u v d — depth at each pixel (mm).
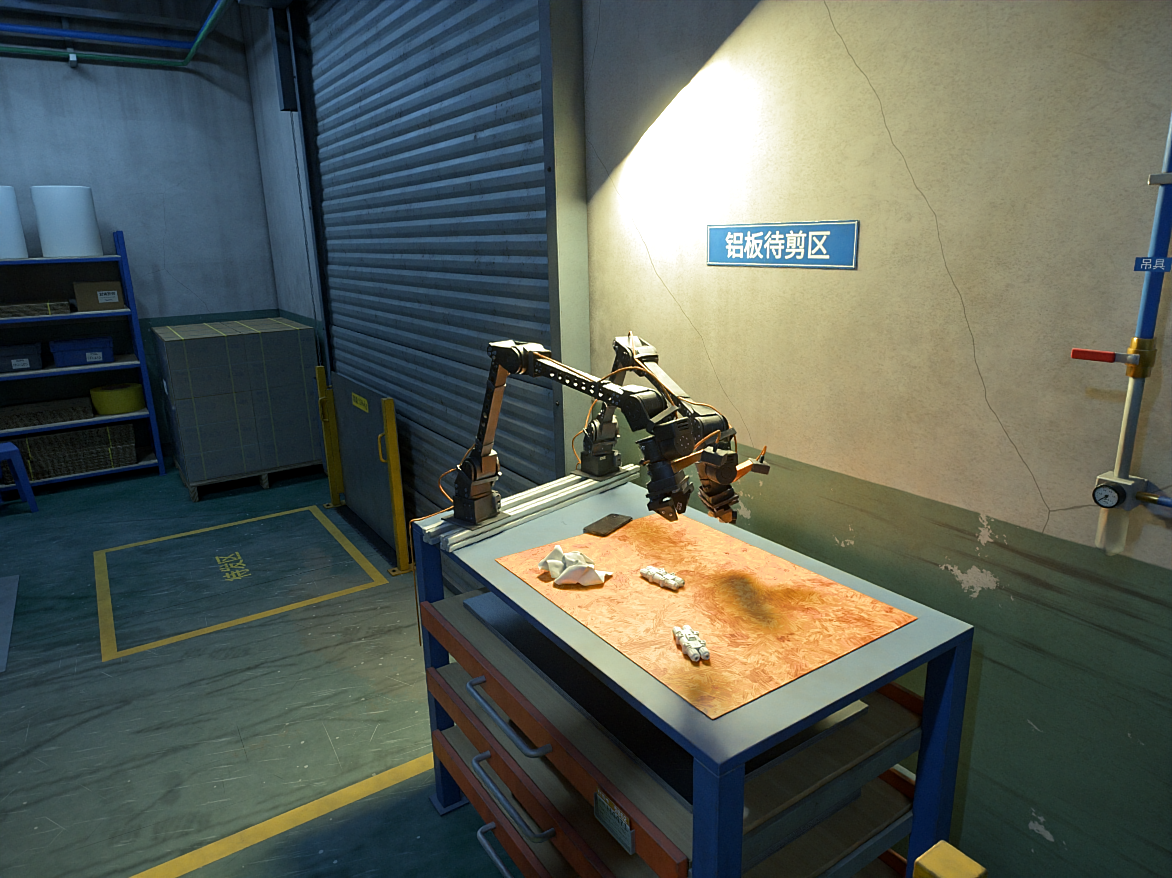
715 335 2153
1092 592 1418
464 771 2148
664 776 1467
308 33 4717
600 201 2506
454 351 3524
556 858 1856
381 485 4445
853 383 1788
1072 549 1435
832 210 1758
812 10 1715
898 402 1696
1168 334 1252
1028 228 1407
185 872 2214
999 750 1629
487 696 2145
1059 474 1432
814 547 1973
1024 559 1515
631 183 2356
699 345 2216
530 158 2732
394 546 4432
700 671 1415
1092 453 1378
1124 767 1421
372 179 4140
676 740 1258
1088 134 1301
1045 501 1462
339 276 4869
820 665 1424
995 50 1404
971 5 1426
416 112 3513
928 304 1597
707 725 1264
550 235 2567
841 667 1420
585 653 1491
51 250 5476
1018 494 1504
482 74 2922
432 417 3881
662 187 2238
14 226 5349
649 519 2168
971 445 1569
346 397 4767
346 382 4724
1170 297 1241
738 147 1966
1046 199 1373
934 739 1610
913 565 1732
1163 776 1368
